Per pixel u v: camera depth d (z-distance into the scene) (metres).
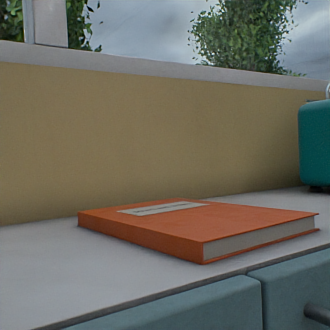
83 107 0.500
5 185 0.445
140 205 0.439
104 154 0.517
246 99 0.672
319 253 0.270
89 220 0.387
